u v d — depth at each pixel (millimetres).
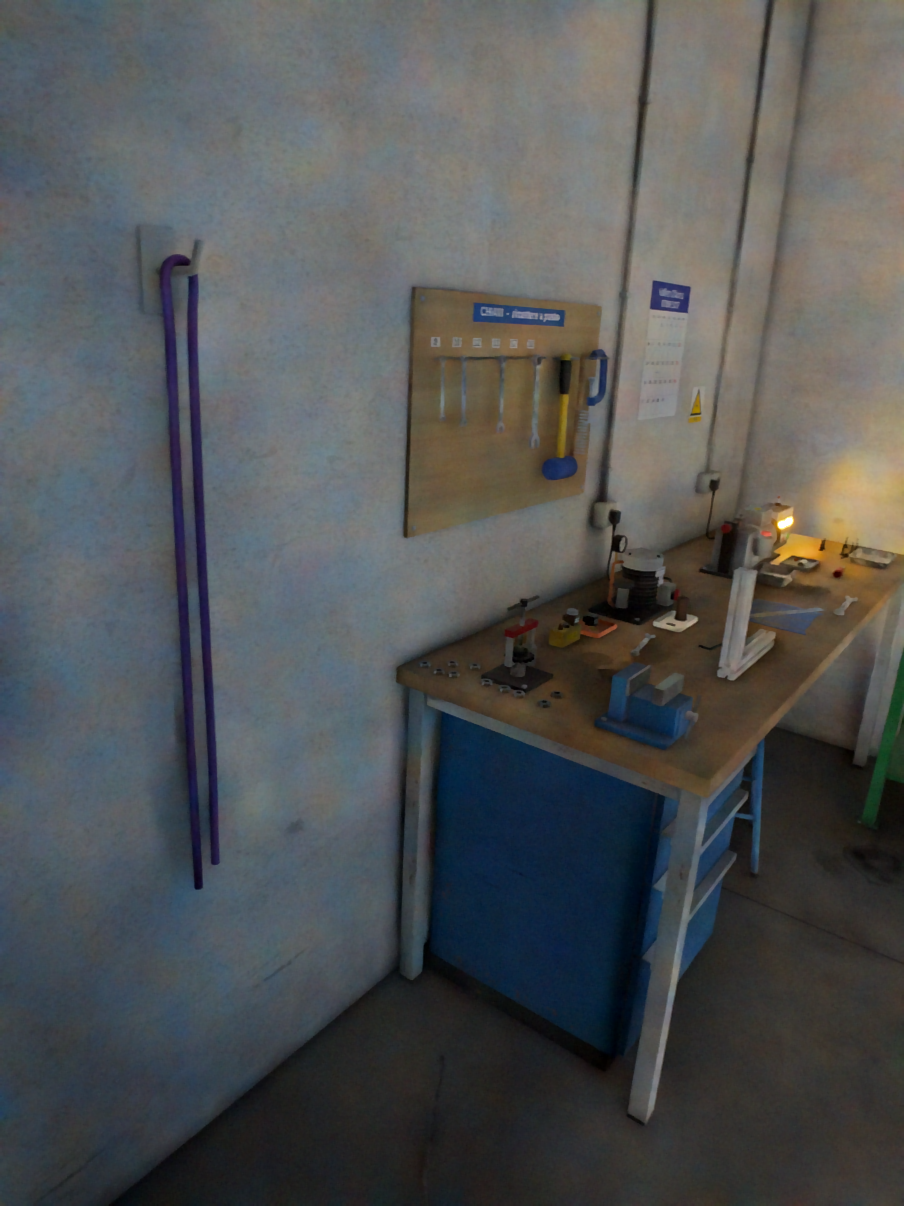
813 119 3151
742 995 2225
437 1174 1707
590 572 2652
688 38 2371
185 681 1400
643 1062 1794
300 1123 1801
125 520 1300
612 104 2131
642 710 1662
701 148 2596
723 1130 1834
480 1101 1879
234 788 1623
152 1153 1668
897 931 2497
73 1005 1429
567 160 2029
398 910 2205
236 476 1453
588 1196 1677
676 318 2728
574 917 1913
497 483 2088
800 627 2345
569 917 1922
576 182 2082
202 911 1629
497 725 1841
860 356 3246
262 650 1599
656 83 2284
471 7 1641
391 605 1883
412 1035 2047
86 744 1336
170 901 1556
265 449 1491
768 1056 2035
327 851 1903
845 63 3044
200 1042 1709
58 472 1195
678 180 2521
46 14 1035
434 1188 1678
